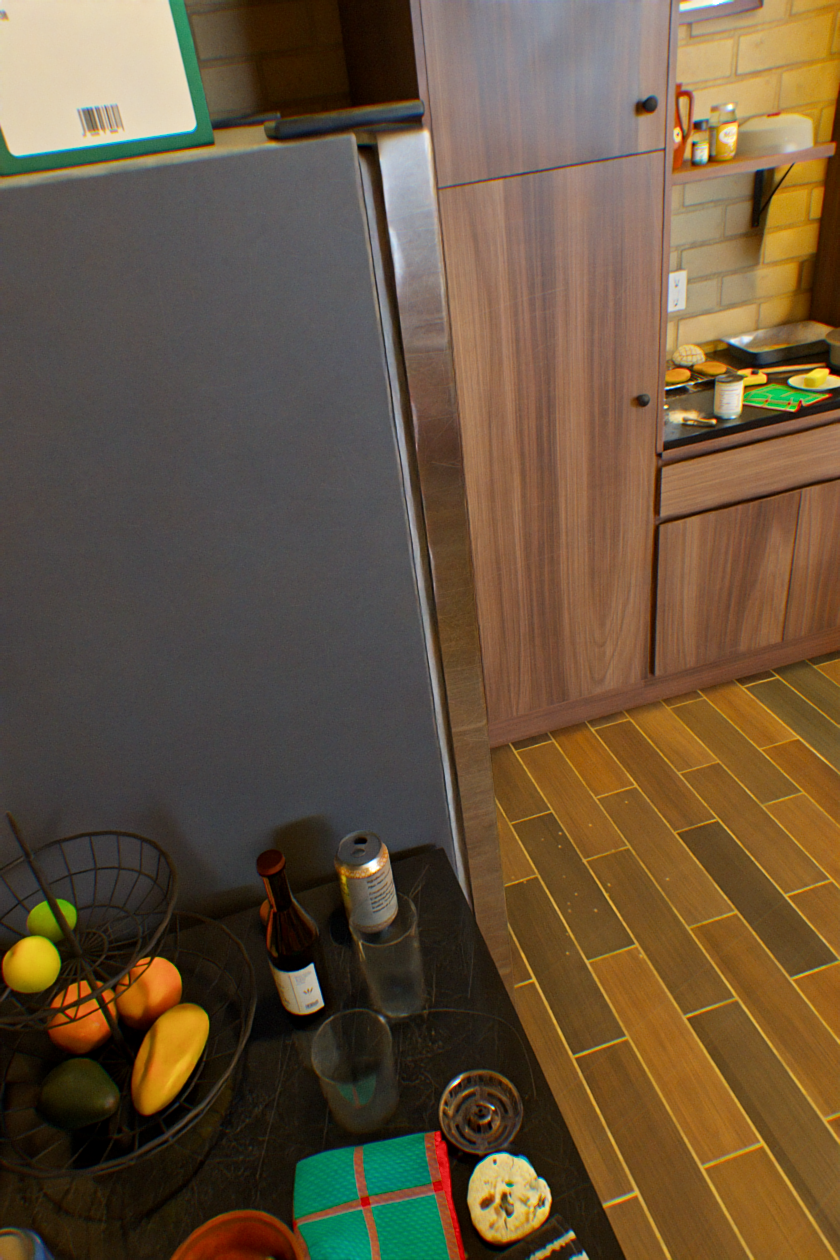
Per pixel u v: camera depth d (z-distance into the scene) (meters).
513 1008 0.989
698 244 2.769
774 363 2.768
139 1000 0.968
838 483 2.584
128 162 0.761
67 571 0.890
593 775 2.637
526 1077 0.921
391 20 1.838
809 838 2.337
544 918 2.221
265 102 2.263
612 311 2.130
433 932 1.088
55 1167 0.906
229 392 0.848
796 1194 1.640
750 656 2.916
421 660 1.066
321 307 0.833
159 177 0.746
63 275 0.762
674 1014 1.964
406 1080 0.935
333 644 1.019
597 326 2.138
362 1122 0.903
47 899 0.827
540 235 1.995
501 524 2.333
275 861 0.905
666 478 2.408
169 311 0.799
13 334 0.773
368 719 1.088
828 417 2.459
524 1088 0.912
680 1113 1.783
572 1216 0.807
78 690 0.958
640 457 2.352
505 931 1.363
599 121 1.911
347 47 2.212
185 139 0.846
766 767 2.580
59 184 0.729
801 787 2.495
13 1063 1.013
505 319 2.066
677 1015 1.961
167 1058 0.911
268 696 1.030
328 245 0.809
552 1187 0.829
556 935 2.175
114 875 1.095
